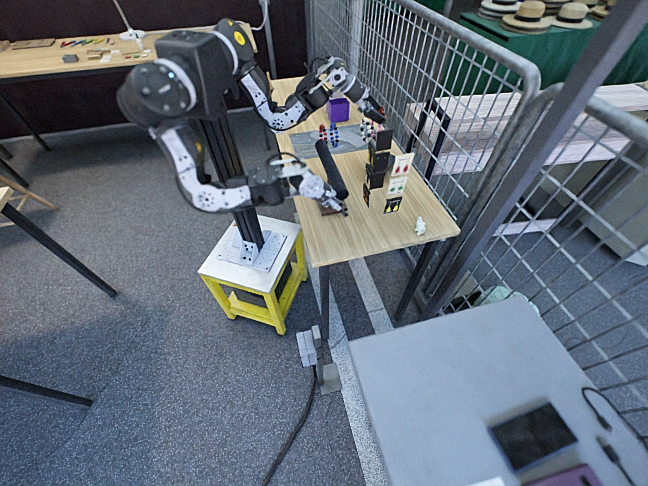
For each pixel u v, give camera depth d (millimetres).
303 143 1213
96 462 1129
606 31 458
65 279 1667
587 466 517
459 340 679
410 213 947
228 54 689
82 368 1353
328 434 1181
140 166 2351
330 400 1260
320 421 1210
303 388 1291
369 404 597
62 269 1711
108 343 1427
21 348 1415
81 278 1670
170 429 1197
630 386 621
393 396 605
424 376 629
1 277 1679
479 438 557
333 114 1290
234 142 827
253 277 1117
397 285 1624
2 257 1771
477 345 671
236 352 1395
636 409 619
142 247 1813
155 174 2282
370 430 1188
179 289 1619
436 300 1186
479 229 843
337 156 1153
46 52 1854
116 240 1851
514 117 747
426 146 1204
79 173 2298
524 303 738
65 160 2412
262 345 1415
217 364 1360
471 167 1303
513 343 673
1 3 1960
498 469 527
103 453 1147
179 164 588
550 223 1754
